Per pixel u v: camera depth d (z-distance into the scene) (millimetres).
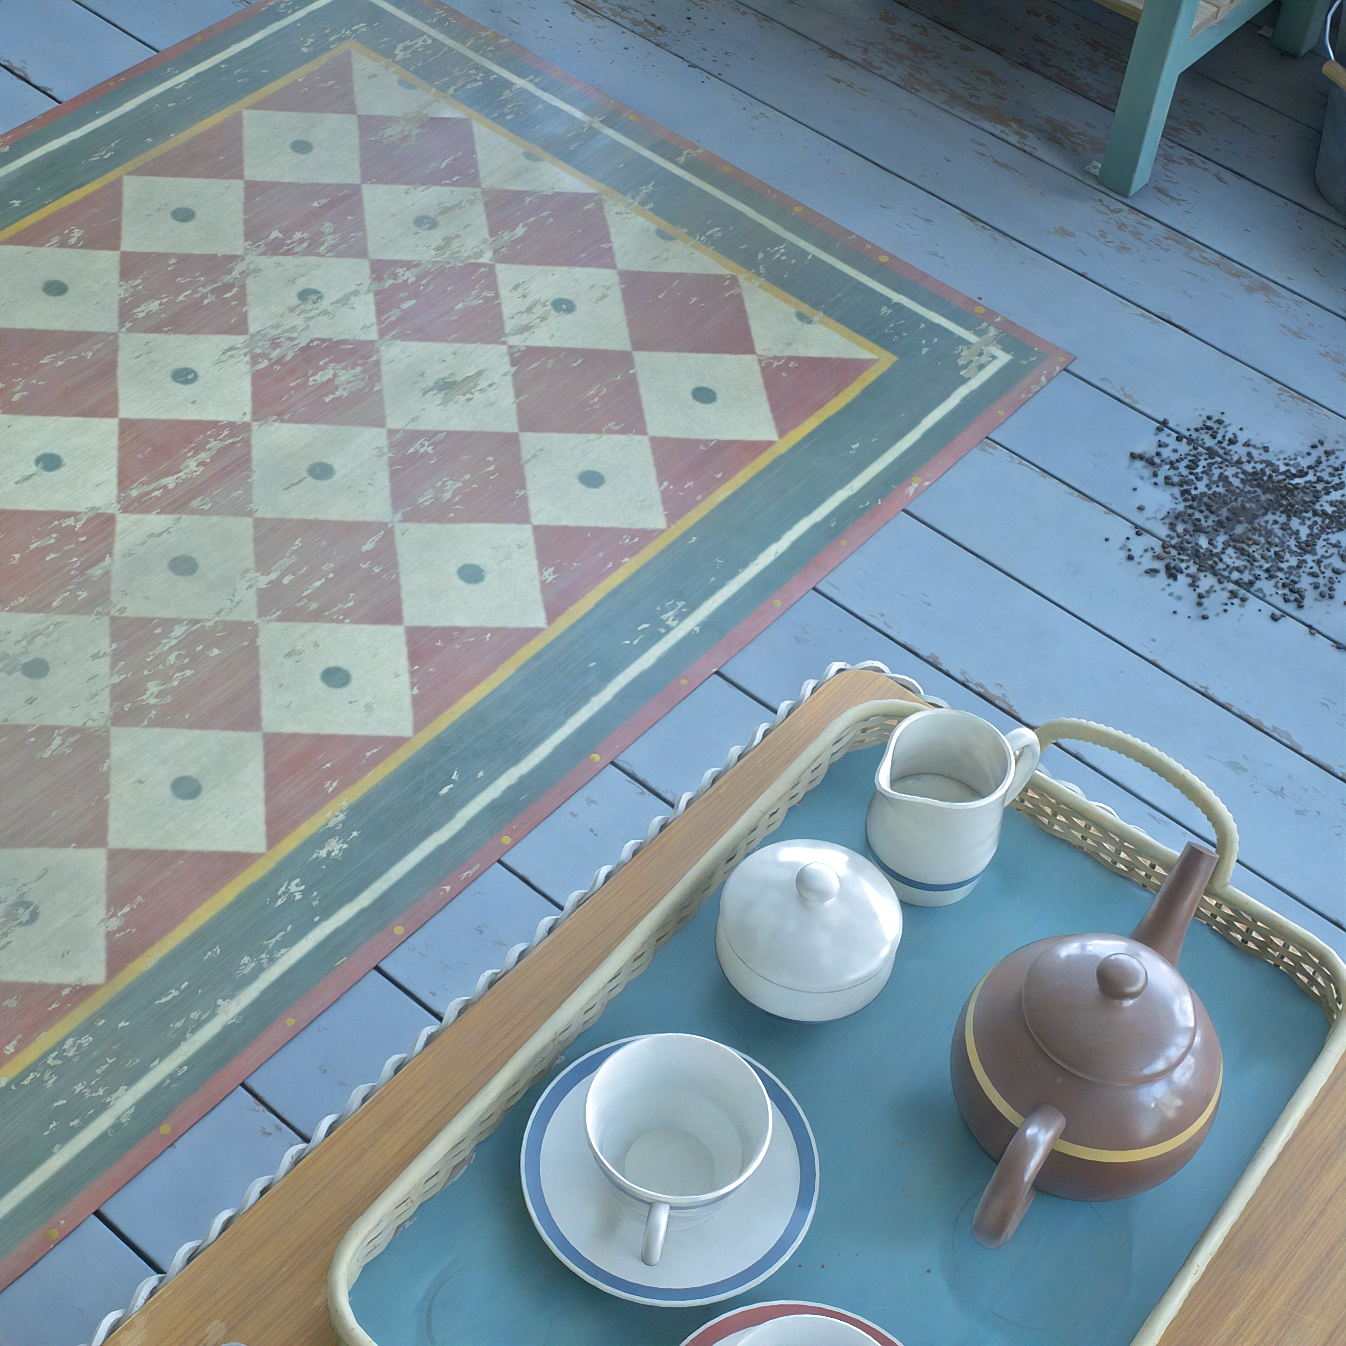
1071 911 1181
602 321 2341
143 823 1873
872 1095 1099
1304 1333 1040
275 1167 1674
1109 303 2420
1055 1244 1053
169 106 2538
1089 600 2122
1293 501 2225
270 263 2366
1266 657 2089
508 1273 1024
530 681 2006
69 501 2115
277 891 1837
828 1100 1096
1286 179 2592
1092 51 2742
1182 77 2718
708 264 2415
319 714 1964
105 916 1809
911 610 2098
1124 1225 1062
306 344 2285
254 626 2027
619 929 1164
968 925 1171
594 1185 1048
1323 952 1132
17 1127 1680
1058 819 1205
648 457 2209
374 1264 1023
